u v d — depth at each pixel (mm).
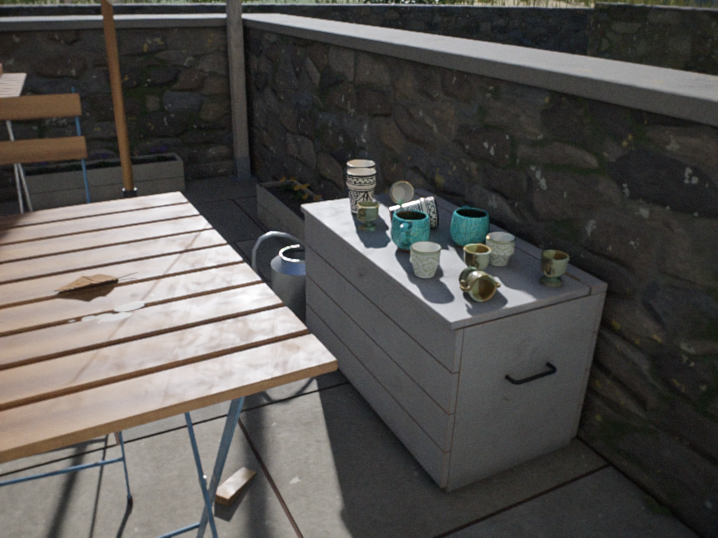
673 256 1292
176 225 922
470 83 1794
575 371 1501
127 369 578
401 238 1496
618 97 1322
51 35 3092
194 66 3464
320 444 1599
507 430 1467
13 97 1350
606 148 1400
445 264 1510
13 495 1409
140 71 3346
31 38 3057
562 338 1429
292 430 1647
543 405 1494
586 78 1391
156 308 688
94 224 920
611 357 1493
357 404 1755
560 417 1546
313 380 1857
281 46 3045
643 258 1361
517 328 1345
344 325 1781
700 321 1260
